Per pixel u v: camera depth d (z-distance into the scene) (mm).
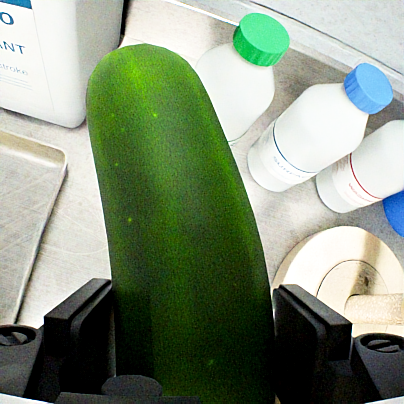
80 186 326
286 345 78
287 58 376
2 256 281
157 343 69
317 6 316
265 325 77
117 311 80
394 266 357
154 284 72
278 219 369
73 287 292
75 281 294
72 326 60
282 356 80
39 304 278
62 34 205
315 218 382
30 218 300
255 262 80
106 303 82
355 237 356
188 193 77
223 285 73
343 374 52
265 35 213
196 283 71
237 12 352
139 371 70
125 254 78
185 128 83
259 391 70
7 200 299
